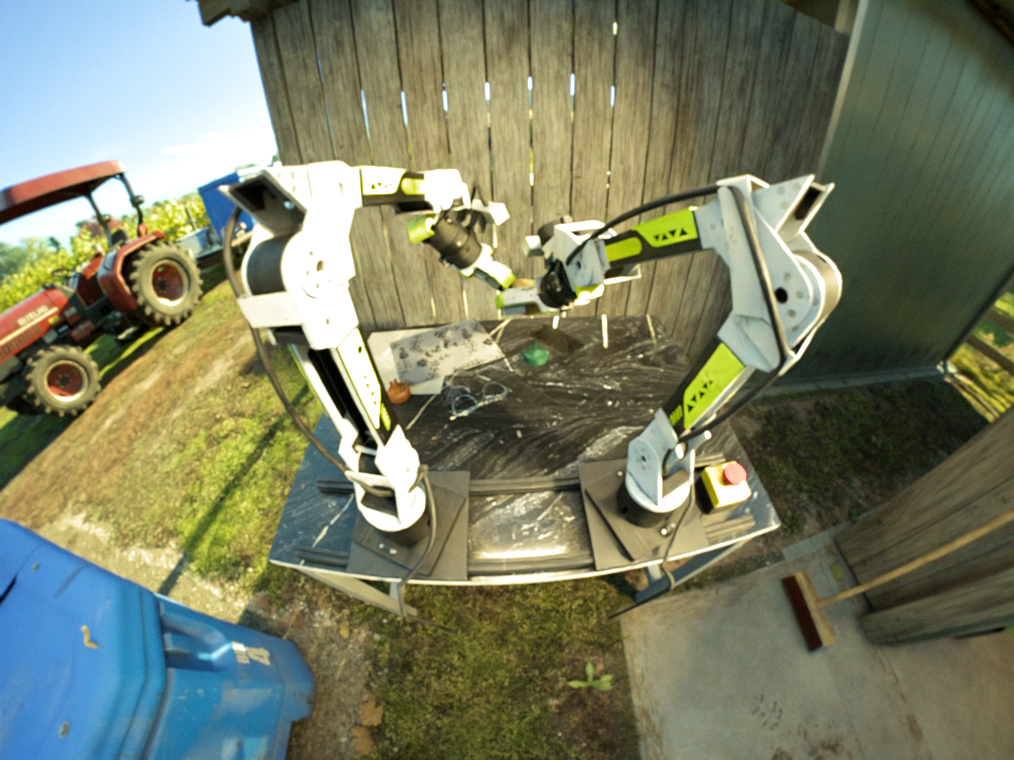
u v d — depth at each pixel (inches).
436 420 25.14
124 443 56.84
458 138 35.80
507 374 29.13
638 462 14.94
